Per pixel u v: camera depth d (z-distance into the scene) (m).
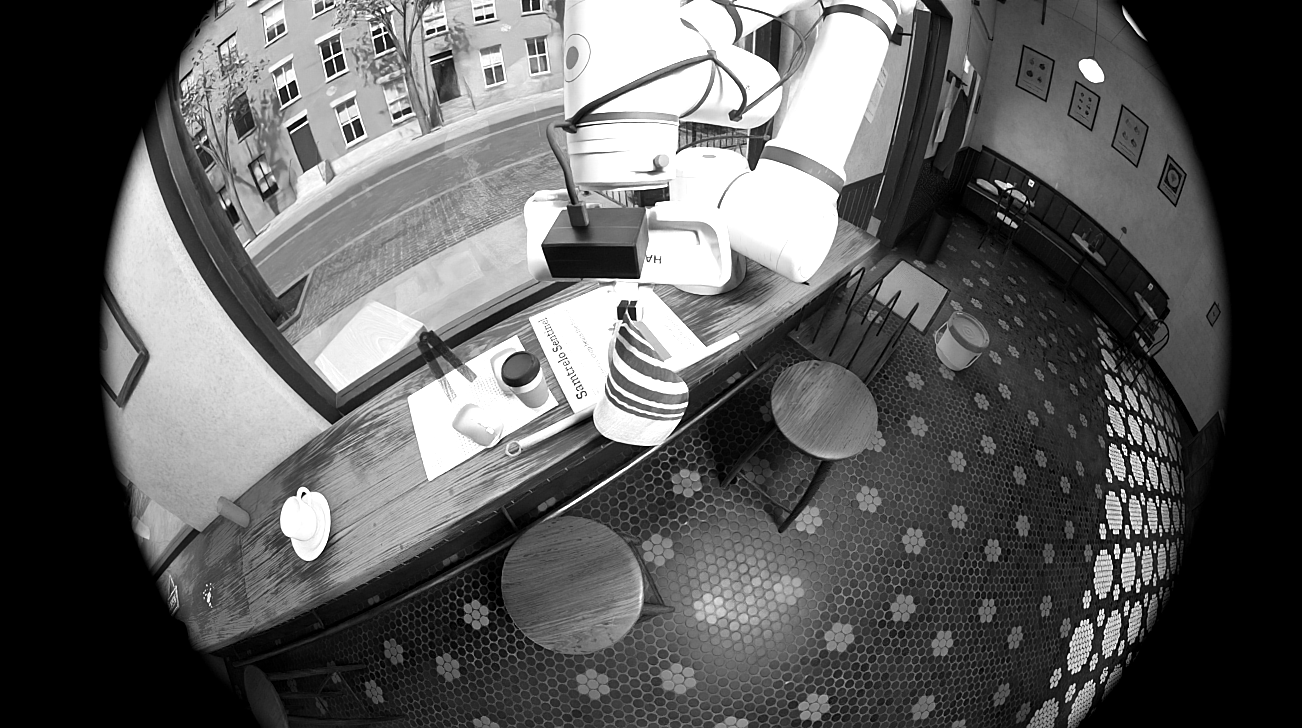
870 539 1.151
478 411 0.538
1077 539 0.764
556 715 0.708
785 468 1.420
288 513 0.325
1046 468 1.144
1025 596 0.719
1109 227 1.640
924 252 2.473
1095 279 1.923
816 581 1.068
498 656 0.857
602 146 0.233
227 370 0.280
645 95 0.215
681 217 0.277
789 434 0.838
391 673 0.668
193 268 0.174
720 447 1.508
